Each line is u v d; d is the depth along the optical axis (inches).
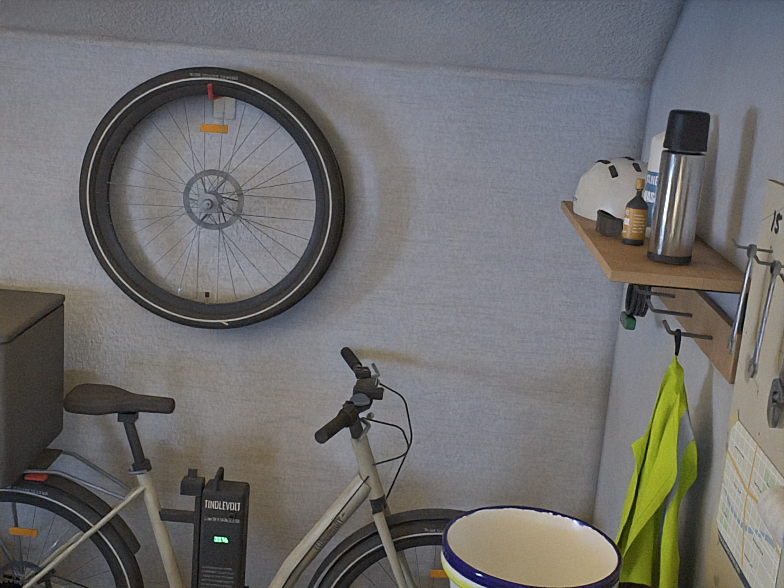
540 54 109.20
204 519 108.89
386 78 113.26
